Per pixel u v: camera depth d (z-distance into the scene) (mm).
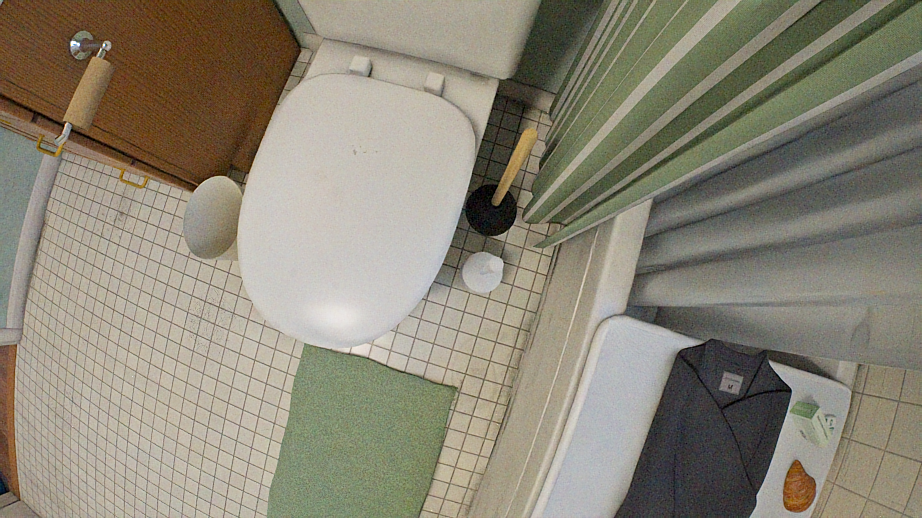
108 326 975
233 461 948
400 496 929
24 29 269
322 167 573
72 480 923
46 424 939
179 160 718
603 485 549
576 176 520
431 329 984
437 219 570
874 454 453
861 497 439
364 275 561
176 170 719
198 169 792
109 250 995
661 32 257
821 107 161
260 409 962
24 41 278
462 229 1005
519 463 690
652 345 568
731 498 506
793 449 550
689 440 531
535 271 997
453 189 575
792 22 159
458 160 578
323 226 566
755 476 512
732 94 266
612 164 461
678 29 221
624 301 595
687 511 517
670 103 291
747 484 508
